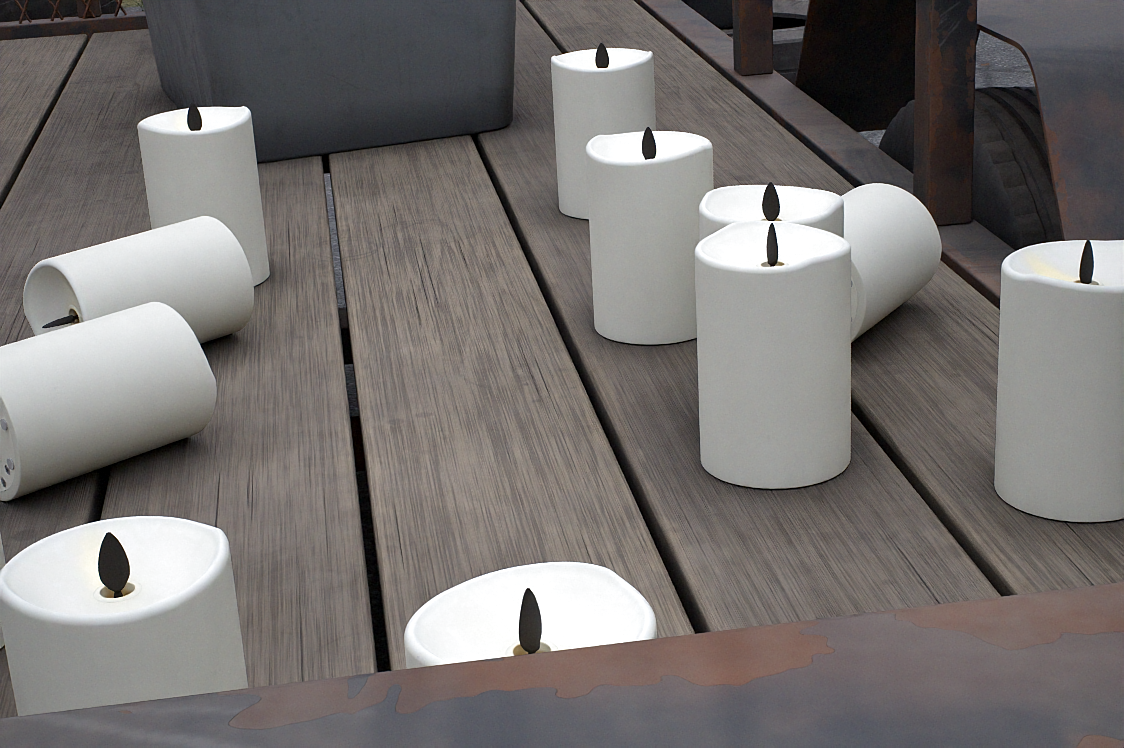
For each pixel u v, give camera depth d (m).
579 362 1.200
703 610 0.858
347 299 1.327
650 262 1.176
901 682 0.141
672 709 0.139
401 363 1.192
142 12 2.489
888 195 1.206
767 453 0.969
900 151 1.682
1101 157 1.278
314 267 1.401
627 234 1.173
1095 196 1.272
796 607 0.854
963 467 0.991
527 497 0.986
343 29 1.697
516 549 0.928
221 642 0.649
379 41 1.713
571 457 1.033
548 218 1.493
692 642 0.149
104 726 0.141
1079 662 0.142
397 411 1.113
